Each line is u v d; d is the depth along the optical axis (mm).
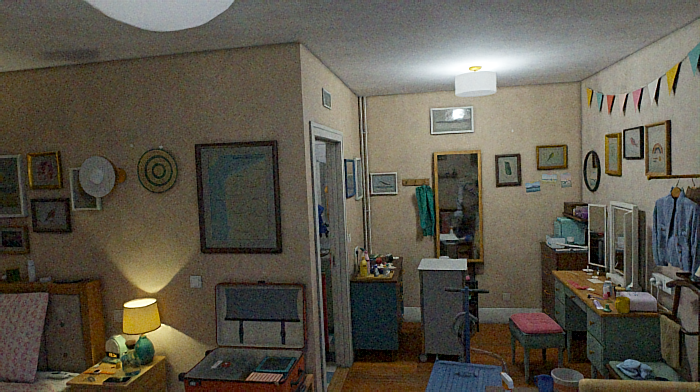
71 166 3047
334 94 3690
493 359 3994
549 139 4657
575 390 3054
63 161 3055
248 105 2788
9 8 1956
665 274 3023
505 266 4832
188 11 773
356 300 4019
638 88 3324
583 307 3329
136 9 741
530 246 4771
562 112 4615
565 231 4489
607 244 4010
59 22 2166
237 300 2864
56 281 2995
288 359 2699
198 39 2558
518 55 3303
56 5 1951
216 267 2909
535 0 2160
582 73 4128
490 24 2517
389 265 4519
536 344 3490
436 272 3910
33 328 2856
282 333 2809
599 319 3014
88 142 3009
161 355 3031
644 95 3236
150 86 2897
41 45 2524
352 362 4030
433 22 2438
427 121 4866
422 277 3941
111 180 2761
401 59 3276
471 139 4797
